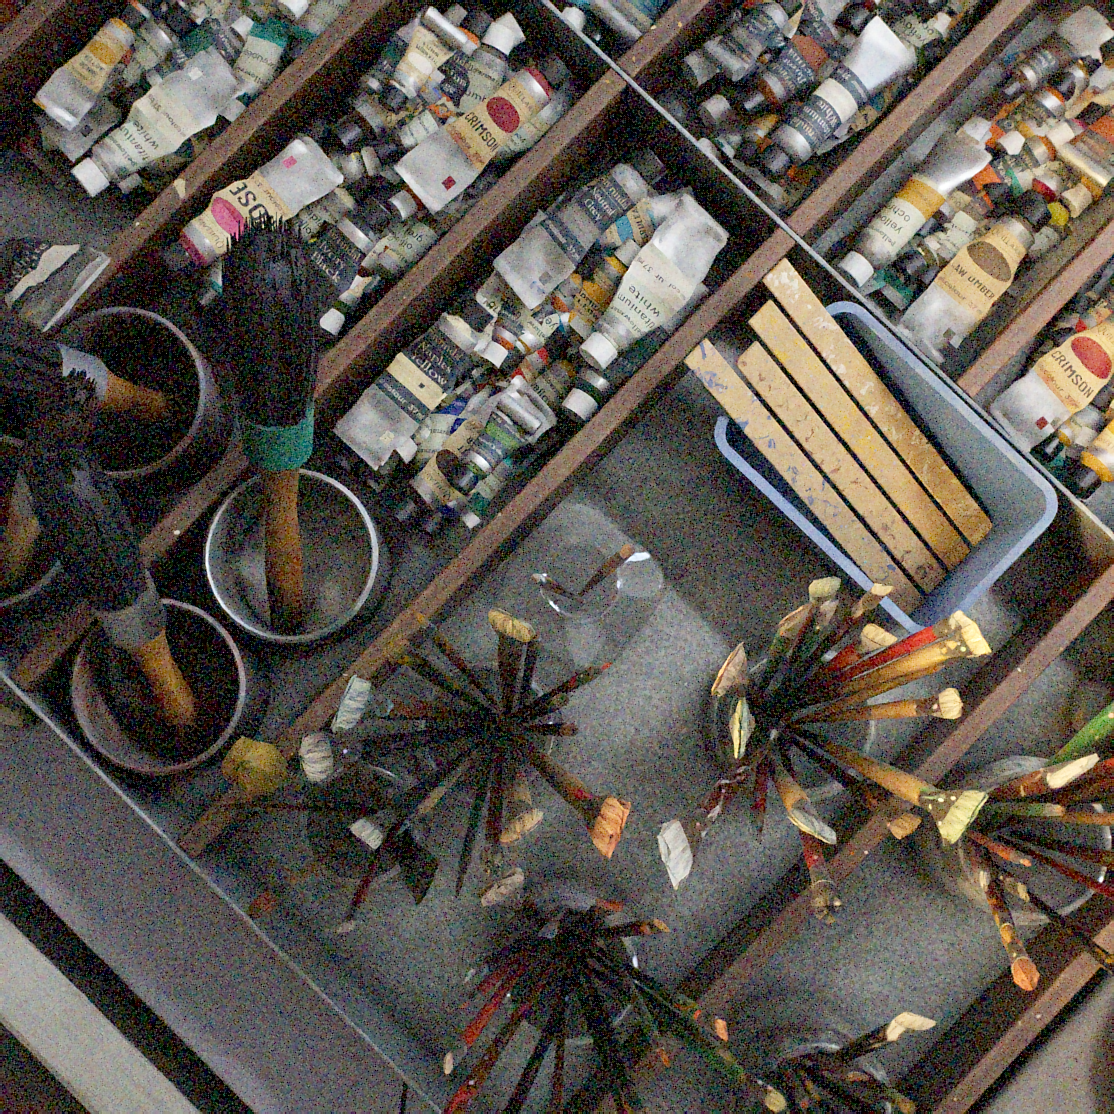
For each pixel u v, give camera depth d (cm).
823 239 114.4
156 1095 98.5
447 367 105.7
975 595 102.2
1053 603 109.3
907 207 109.2
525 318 108.1
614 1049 90.9
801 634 88.2
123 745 107.7
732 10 112.9
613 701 112.3
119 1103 97.3
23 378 99.6
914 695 112.2
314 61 106.1
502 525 103.9
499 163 109.9
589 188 106.1
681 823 80.9
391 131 108.4
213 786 112.0
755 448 113.1
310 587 112.5
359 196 108.4
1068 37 111.7
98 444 113.3
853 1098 98.1
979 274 110.1
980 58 107.6
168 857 112.1
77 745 103.2
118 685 112.2
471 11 107.6
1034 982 76.5
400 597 112.9
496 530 103.9
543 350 108.9
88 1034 98.5
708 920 111.2
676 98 115.2
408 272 105.1
